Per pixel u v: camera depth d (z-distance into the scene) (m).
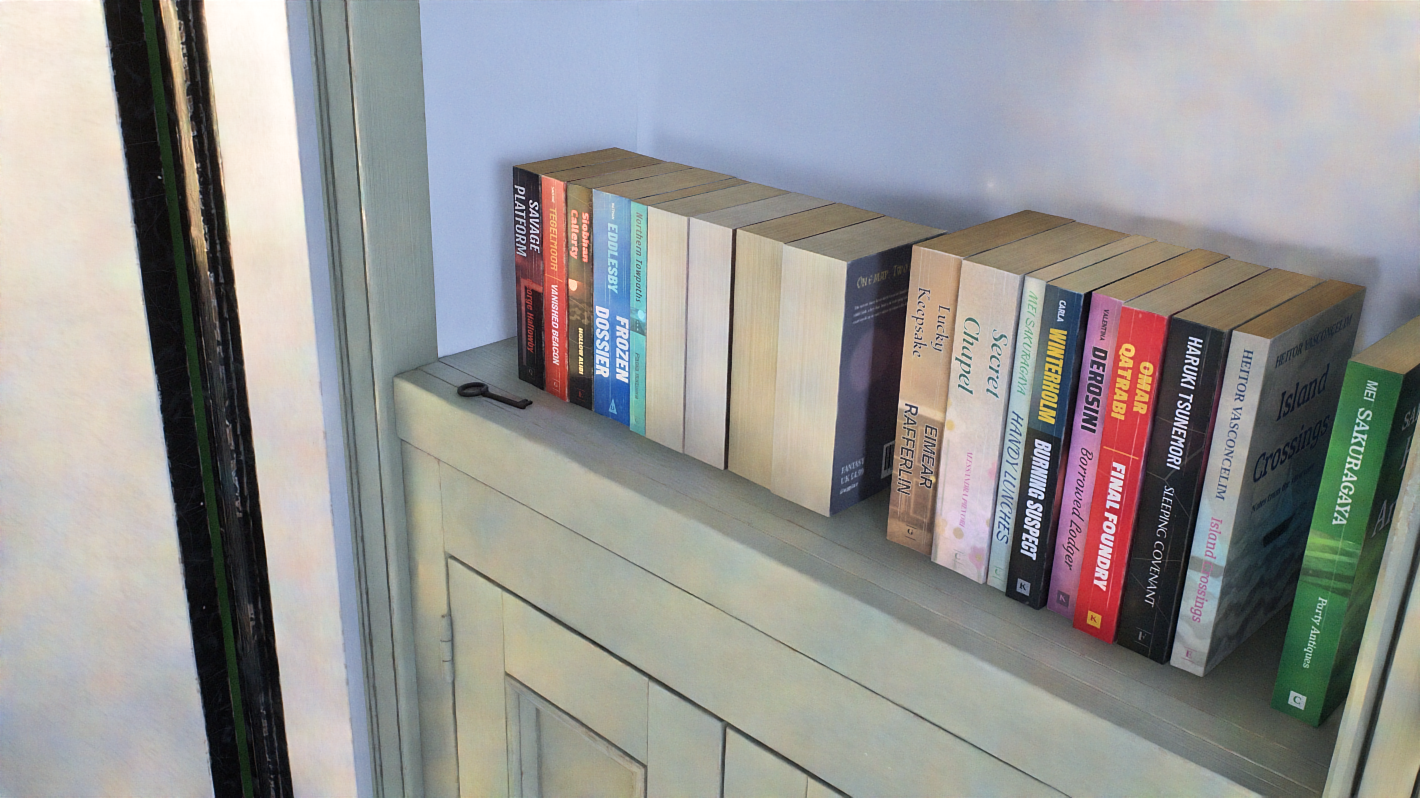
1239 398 0.684
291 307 1.128
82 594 1.490
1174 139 0.887
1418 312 0.809
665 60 1.196
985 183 0.998
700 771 0.967
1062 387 0.749
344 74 1.029
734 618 0.897
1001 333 0.770
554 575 1.033
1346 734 0.598
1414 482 0.549
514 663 1.108
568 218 1.013
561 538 1.014
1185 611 0.737
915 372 0.826
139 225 1.211
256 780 1.467
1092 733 0.709
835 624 0.824
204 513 1.348
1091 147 0.931
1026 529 0.791
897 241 0.880
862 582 0.827
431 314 1.129
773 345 0.900
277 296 1.140
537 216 1.039
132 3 1.154
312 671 1.290
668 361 0.974
